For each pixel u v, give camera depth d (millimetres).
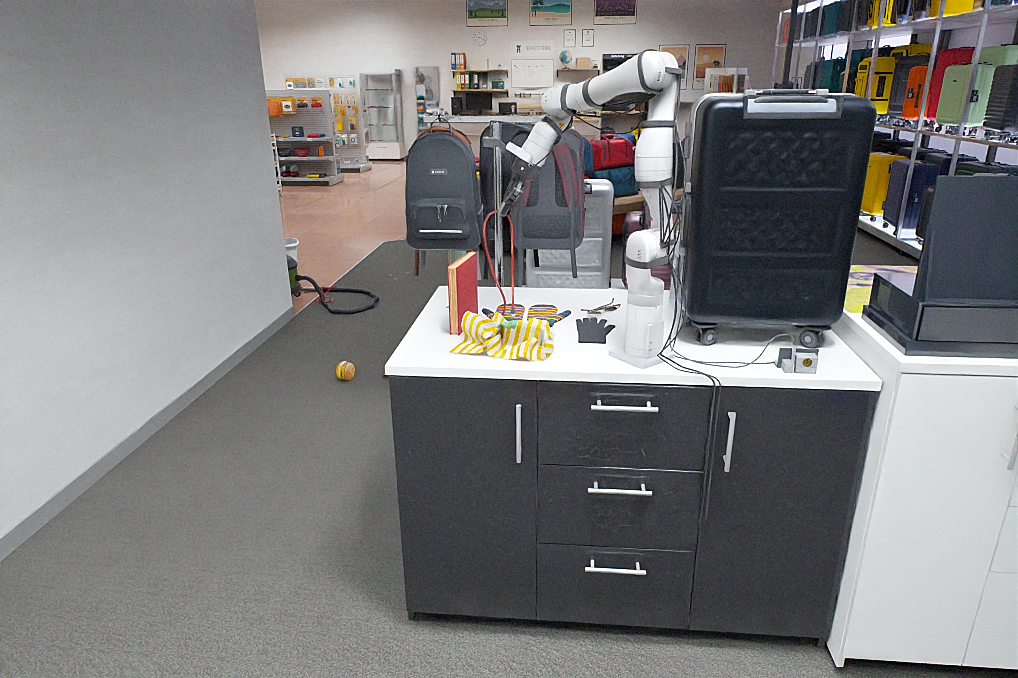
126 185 3137
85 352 2903
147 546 2557
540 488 1920
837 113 1672
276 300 4740
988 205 1553
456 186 2488
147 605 2270
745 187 1758
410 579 2076
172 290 3516
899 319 1706
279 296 4786
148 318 3325
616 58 13150
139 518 2721
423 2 13656
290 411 3589
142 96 3234
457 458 1912
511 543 1995
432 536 2013
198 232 3742
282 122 11137
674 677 1981
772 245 1803
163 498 2850
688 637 2121
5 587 2356
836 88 8557
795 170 1729
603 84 1709
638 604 2028
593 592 2028
